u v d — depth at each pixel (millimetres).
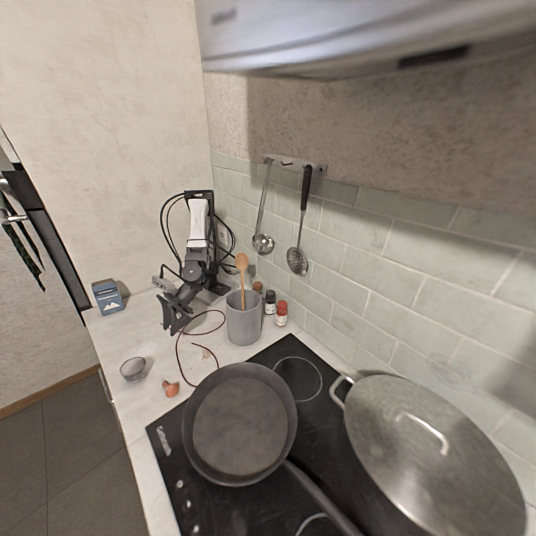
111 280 1033
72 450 1517
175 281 1254
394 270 639
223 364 853
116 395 770
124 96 878
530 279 478
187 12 903
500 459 510
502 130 451
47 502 1362
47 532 1287
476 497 458
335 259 765
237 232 1150
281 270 987
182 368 840
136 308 1083
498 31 227
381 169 594
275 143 812
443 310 589
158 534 550
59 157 846
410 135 537
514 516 452
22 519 1327
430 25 213
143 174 991
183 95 973
